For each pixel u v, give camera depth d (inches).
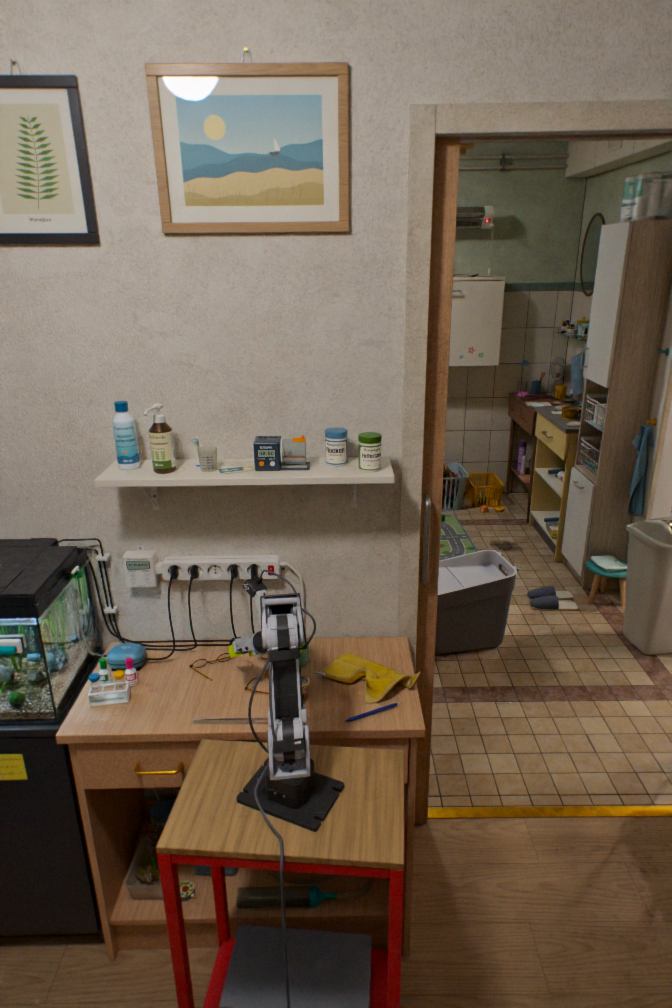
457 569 126.55
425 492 69.96
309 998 57.22
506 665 120.00
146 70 54.29
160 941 71.35
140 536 69.79
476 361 185.17
